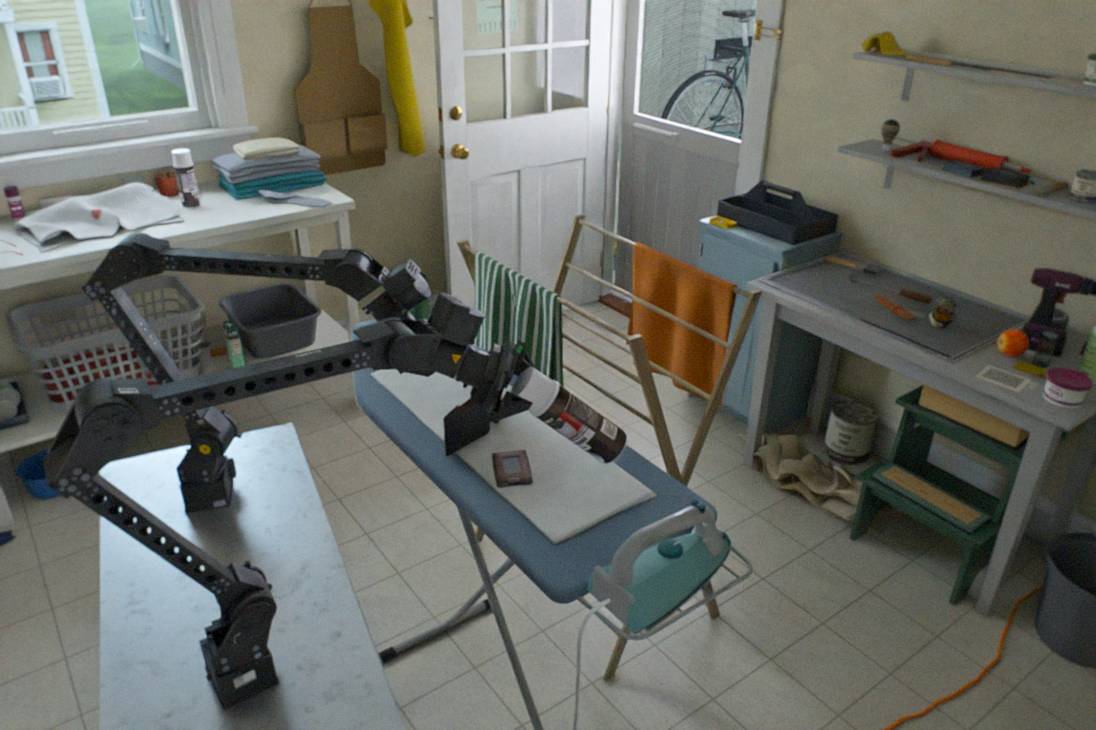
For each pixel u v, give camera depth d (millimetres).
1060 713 2175
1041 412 2118
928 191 2779
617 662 2264
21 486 3001
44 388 2814
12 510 2880
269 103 3297
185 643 1394
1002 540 2361
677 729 2131
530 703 1947
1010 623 2445
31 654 2323
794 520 2871
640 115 4018
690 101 5029
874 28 2774
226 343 3354
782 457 3050
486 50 3489
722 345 2049
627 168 4201
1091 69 2172
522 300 2078
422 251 3990
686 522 1320
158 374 1600
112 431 1015
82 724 2125
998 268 2657
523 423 1777
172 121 3137
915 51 2634
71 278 3116
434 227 3977
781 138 3207
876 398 3179
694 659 2333
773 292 2753
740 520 2869
